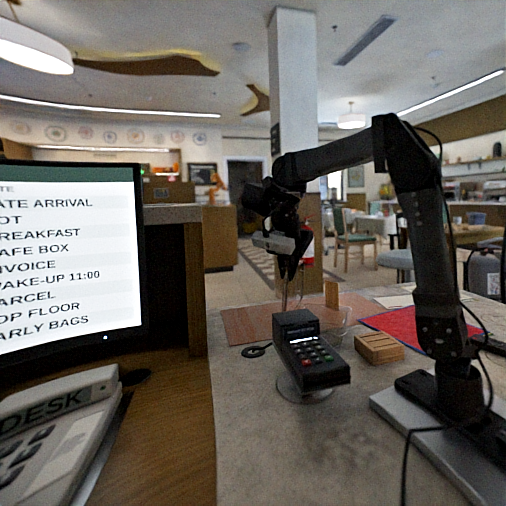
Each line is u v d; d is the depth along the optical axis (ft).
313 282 10.816
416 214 1.601
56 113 22.093
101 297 1.925
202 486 1.371
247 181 35.559
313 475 1.376
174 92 17.849
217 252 15.626
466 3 10.686
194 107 20.848
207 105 20.473
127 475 1.475
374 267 15.309
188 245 2.326
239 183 37.637
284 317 2.112
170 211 2.280
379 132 1.638
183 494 1.358
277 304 3.422
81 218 1.877
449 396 1.575
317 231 10.786
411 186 1.569
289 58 10.280
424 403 1.668
